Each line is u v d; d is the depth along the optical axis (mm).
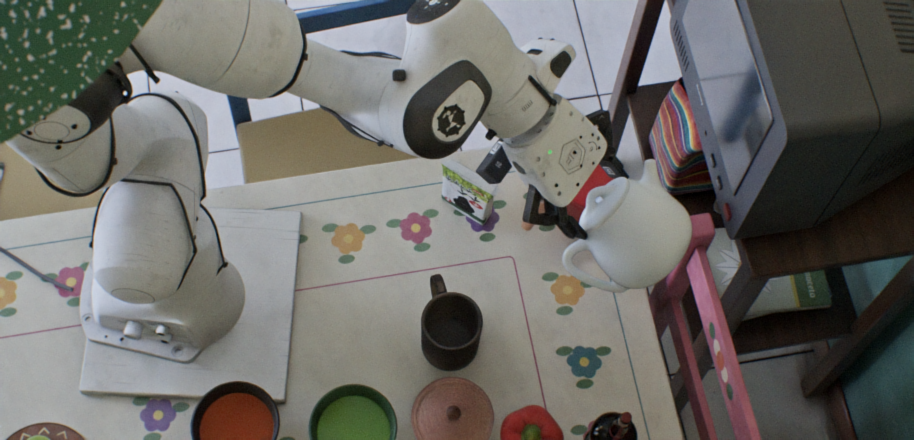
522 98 1479
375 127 1463
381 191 1965
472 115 1431
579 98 2910
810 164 1689
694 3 1882
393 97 1426
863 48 1660
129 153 1434
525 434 1765
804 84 1634
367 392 1786
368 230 1940
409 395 1843
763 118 1674
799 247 1908
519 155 1528
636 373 1867
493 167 1592
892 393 2362
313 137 2344
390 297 1900
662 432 1834
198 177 1562
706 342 2202
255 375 1831
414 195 1965
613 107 2597
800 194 1775
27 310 1874
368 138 1520
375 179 1973
